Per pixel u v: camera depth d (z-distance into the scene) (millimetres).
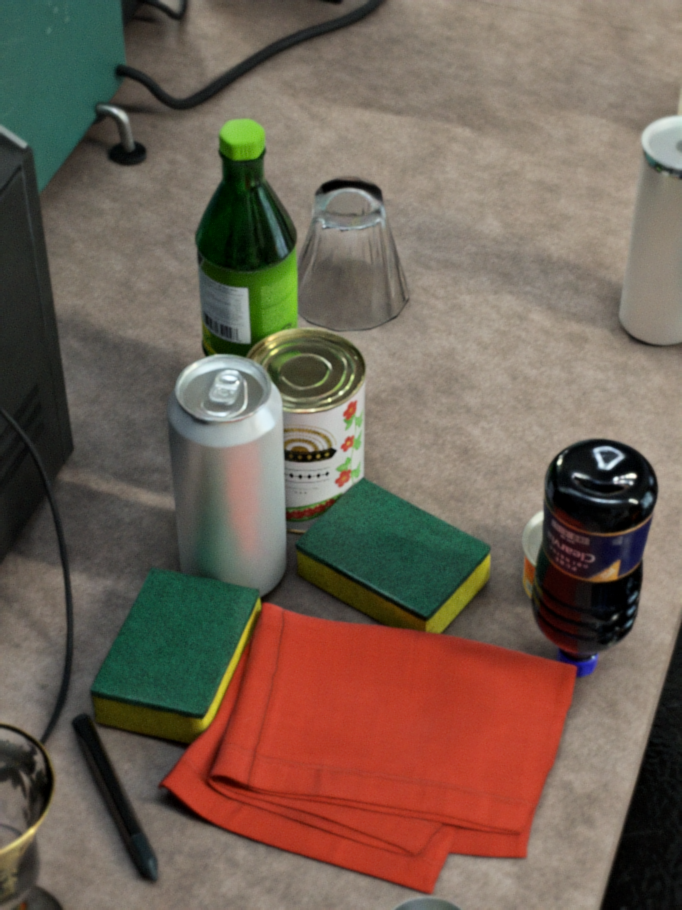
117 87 1515
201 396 1088
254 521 1123
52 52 1383
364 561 1162
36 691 1131
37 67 1365
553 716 1111
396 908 965
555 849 1054
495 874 1043
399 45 1616
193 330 1359
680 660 2301
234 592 1143
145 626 1125
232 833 1061
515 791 1075
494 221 1448
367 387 1317
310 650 1135
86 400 1308
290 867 1046
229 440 1073
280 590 1187
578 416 1297
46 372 1186
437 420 1294
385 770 1080
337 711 1110
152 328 1360
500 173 1490
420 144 1517
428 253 1420
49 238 1432
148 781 1085
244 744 1081
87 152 1509
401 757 1087
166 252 1421
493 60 1601
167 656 1108
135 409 1301
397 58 1603
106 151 1510
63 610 1175
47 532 1221
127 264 1411
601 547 1029
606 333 1357
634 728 1112
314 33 1619
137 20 1643
